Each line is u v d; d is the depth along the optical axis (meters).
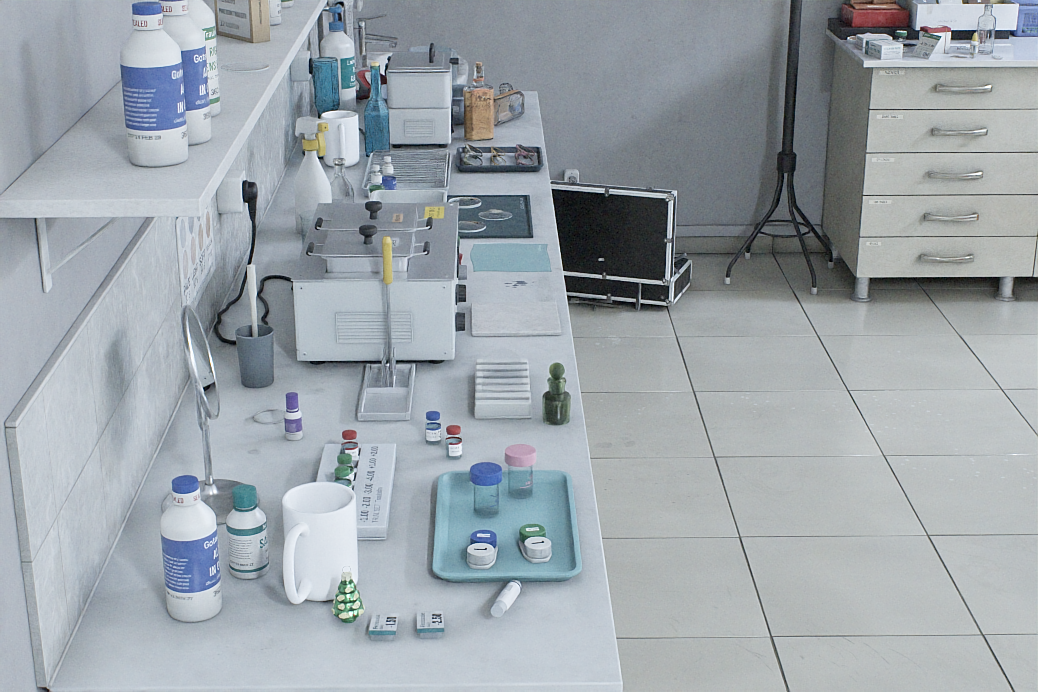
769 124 5.829
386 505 2.049
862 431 4.469
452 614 1.834
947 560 3.773
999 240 5.371
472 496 2.108
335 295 2.498
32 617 1.662
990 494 4.100
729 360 4.975
